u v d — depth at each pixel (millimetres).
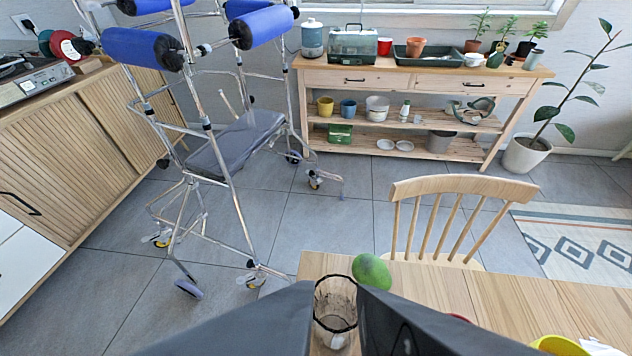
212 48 618
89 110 1242
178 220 966
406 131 2045
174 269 1298
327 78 1489
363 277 439
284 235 1445
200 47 582
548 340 328
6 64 900
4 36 1191
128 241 1426
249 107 1272
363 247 1381
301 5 1579
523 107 1449
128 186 1493
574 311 452
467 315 449
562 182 1743
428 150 1862
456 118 1715
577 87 1627
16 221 975
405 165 1897
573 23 1393
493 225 723
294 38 1650
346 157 1978
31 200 1042
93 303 1177
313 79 1505
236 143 1024
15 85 946
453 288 485
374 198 1651
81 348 1044
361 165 1903
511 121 1521
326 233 1452
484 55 1476
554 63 1546
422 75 1401
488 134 1961
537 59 1278
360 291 105
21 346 1051
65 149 1148
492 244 1387
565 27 1410
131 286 1234
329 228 1478
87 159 1250
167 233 1332
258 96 2000
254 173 1848
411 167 1879
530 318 444
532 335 425
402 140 1936
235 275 1271
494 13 1394
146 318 1126
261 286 1228
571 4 1327
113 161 1392
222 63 1843
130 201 1654
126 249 1388
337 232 1456
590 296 471
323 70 1458
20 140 988
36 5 1299
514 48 1518
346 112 1674
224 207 1607
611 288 482
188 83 627
